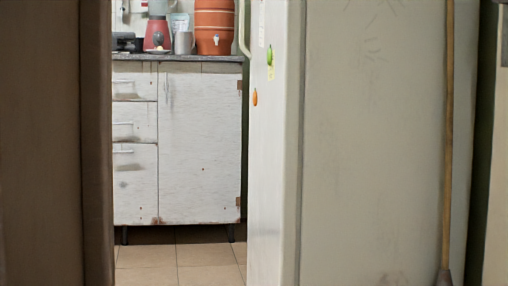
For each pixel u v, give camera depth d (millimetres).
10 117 103
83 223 200
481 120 1696
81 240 197
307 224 1552
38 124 128
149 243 3106
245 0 3485
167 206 3023
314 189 1545
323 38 1503
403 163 1585
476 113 1726
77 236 188
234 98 3025
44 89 135
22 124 113
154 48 3143
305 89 1513
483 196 1684
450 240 1641
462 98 1597
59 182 155
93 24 193
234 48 3497
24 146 114
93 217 200
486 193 1667
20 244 110
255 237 1952
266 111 1746
